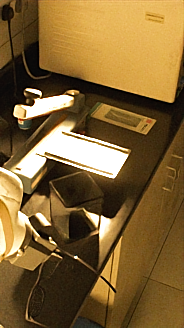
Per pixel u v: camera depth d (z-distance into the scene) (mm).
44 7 1685
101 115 1666
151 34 1586
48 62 1805
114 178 1411
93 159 1377
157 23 1558
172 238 2436
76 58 1746
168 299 2167
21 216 783
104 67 1723
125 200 1364
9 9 1581
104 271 1548
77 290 1133
